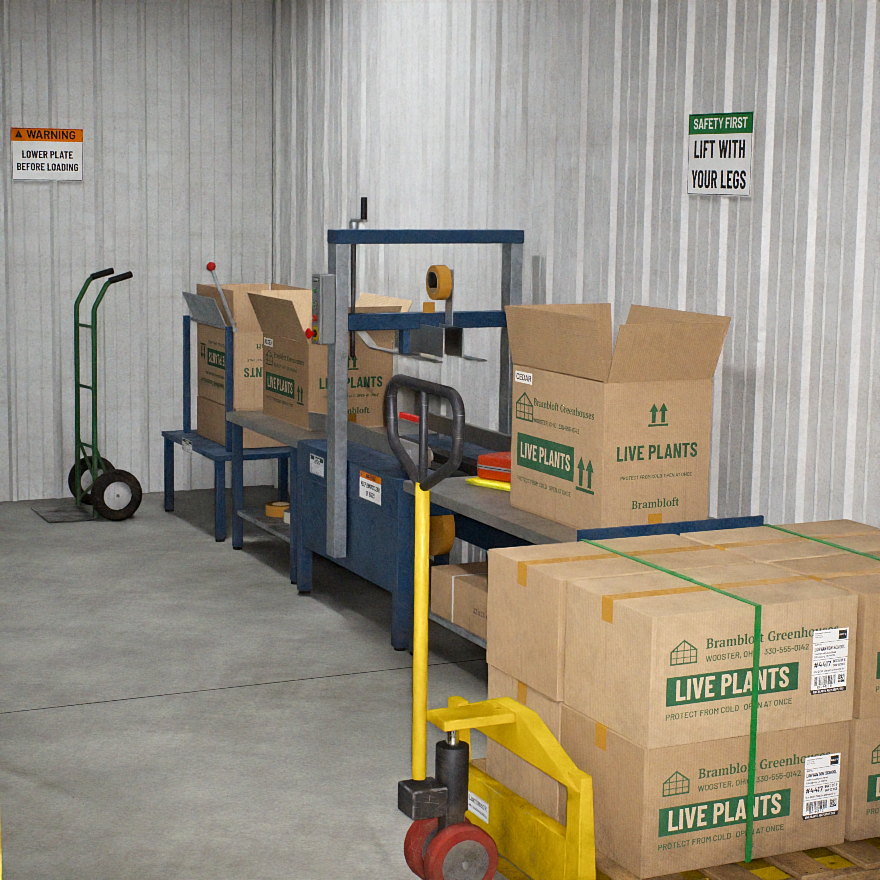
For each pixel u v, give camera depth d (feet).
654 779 13.000
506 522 18.148
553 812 14.252
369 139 27.147
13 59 28.993
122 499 28.310
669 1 19.507
